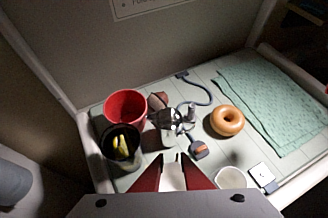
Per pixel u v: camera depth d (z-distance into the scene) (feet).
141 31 1.619
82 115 1.611
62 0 1.167
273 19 2.469
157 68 2.083
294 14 2.412
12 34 1.074
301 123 1.646
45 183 2.224
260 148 1.531
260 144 1.553
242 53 2.223
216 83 1.947
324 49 3.395
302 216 3.565
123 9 1.395
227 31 2.164
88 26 1.369
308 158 1.480
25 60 1.216
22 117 1.745
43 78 1.377
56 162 2.613
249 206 0.290
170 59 2.071
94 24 1.379
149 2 1.450
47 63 1.433
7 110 1.611
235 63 2.122
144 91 1.888
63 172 2.928
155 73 2.131
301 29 3.063
